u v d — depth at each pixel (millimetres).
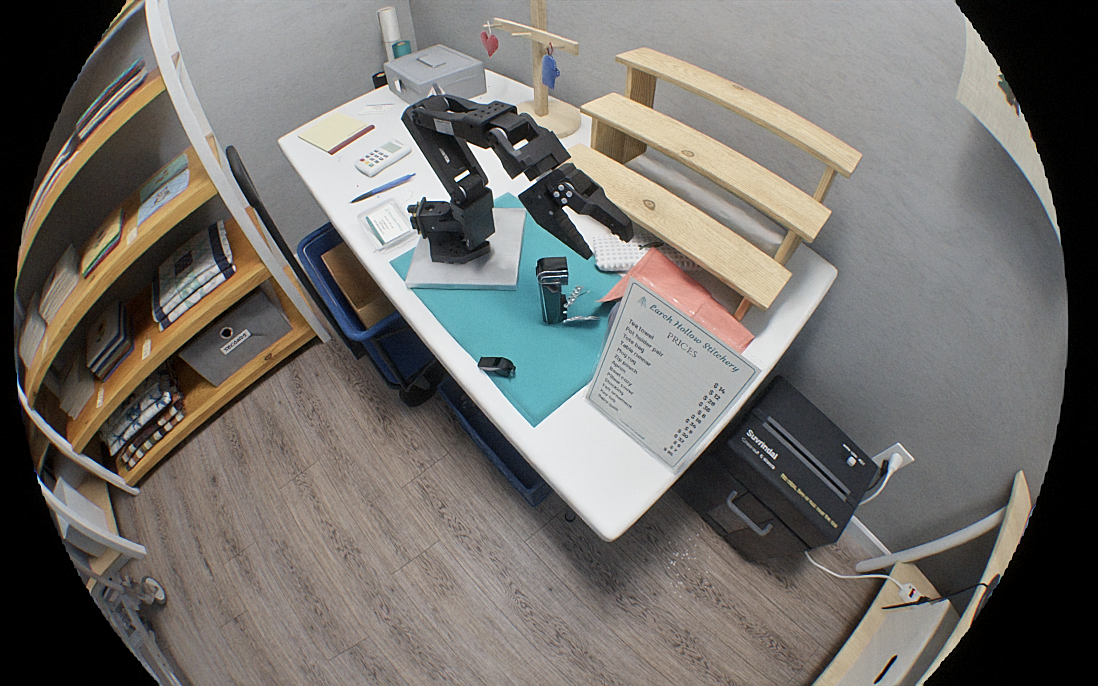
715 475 873
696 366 366
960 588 570
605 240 649
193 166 869
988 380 452
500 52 1054
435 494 1158
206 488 1121
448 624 944
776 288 522
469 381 544
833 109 509
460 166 536
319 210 1563
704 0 550
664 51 692
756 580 969
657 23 656
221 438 1233
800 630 853
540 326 585
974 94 241
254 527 1065
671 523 1091
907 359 624
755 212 716
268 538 1050
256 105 1088
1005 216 316
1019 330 353
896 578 703
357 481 1174
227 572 962
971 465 531
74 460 787
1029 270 296
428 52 987
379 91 1047
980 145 306
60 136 443
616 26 729
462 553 1061
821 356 825
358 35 1171
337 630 908
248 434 1248
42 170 404
